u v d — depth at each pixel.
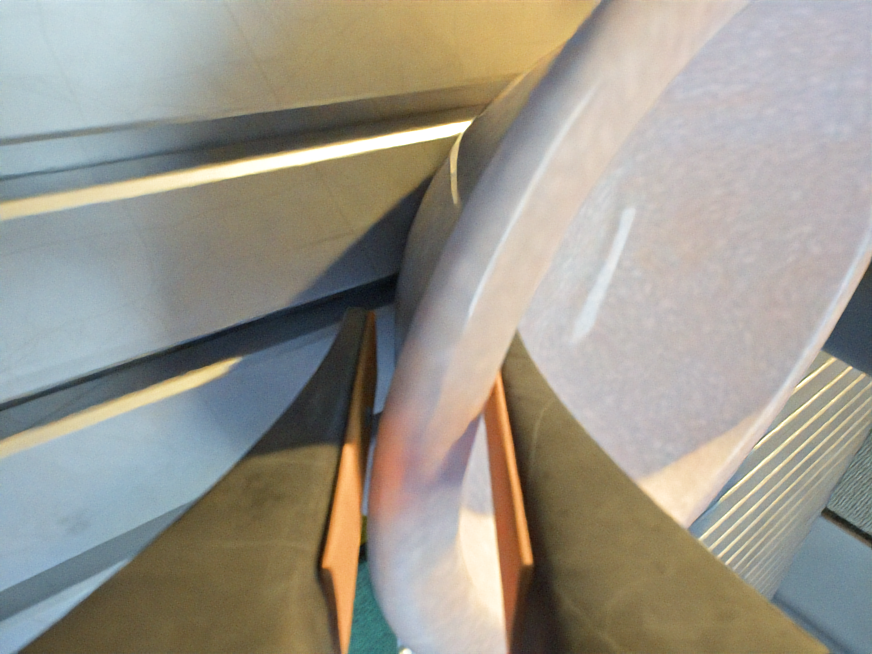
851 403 0.673
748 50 0.143
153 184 0.105
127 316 0.112
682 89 0.158
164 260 0.111
